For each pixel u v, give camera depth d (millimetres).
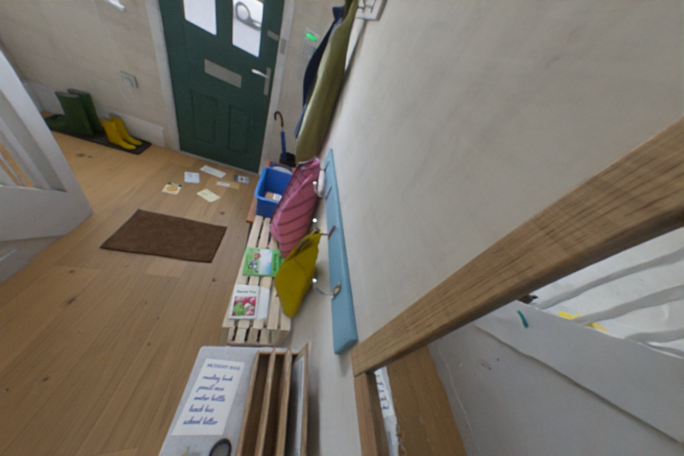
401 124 478
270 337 1363
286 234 1095
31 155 1201
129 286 1348
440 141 346
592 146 181
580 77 201
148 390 1092
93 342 1138
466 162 289
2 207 1099
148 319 1272
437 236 306
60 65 1860
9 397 971
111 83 1939
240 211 2111
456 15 388
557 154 199
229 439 531
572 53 211
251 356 656
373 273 446
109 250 1445
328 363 555
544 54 233
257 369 630
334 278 601
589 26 207
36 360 1049
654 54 168
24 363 1035
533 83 235
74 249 1383
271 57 1869
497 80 276
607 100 181
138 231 1592
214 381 588
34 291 1199
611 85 182
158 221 1702
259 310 970
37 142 1163
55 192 1294
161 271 1470
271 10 1686
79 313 1193
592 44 200
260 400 588
